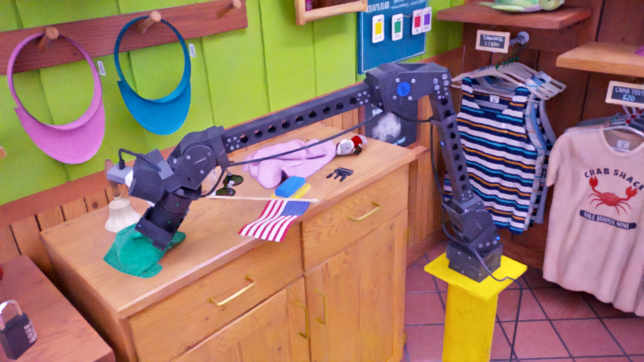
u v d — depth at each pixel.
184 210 0.941
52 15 1.050
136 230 0.946
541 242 2.340
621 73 1.599
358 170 1.359
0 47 0.983
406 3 1.851
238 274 1.097
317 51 1.624
